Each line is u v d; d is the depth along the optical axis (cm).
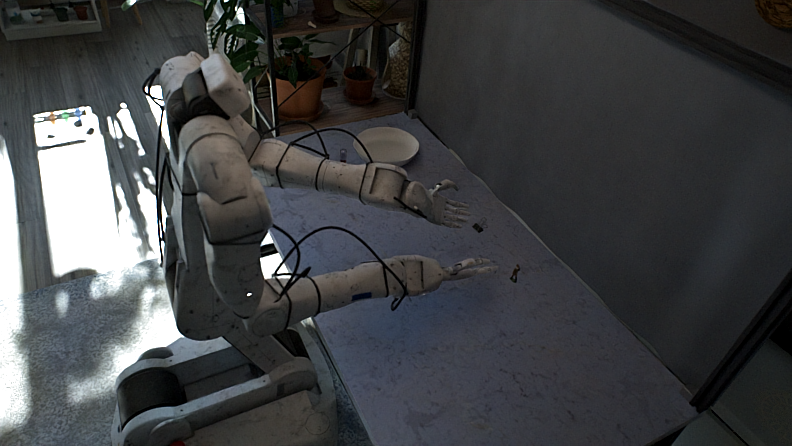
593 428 123.0
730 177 111.6
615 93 130.9
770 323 107.3
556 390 129.6
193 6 468.8
